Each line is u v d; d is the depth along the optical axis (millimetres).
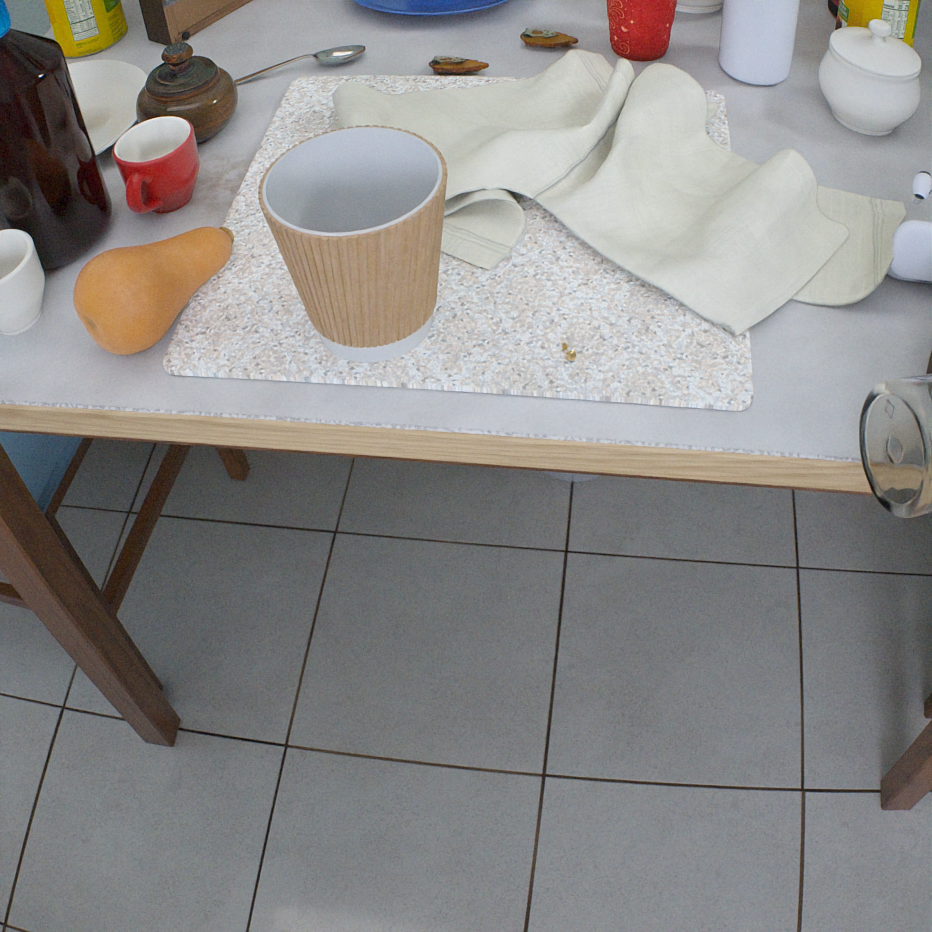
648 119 682
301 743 1256
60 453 982
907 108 696
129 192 656
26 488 865
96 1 844
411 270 541
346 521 1460
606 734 1243
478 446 577
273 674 1318
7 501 832
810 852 1125
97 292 574
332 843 1174
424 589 1386
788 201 626
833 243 641
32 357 630
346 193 591
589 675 1295
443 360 597
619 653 1311
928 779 1045
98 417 603
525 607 1360
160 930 1105
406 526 1450
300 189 570
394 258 526
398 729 1263
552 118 739
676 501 1450
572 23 850
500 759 1231
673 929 1083
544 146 676
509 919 1106
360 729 1265
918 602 1321
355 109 702
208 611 1381
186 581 1412
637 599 1358
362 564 1415
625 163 659
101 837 1180
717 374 580
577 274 636
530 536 1428
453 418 577
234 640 1351
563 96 745
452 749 1243
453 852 1161
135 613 1383
